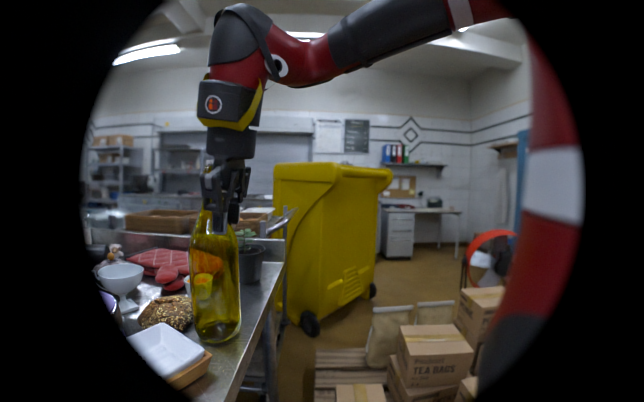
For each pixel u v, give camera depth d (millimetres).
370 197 1983
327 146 3779
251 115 309
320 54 366
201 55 3268
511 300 107
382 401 713
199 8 2180
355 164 3833
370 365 1123
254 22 274
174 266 560
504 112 3070
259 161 3713
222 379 274
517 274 106
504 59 2629
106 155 3325
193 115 3660
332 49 345
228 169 324
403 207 3497
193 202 3000
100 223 1003
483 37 2555
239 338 369
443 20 257
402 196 3881
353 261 1849
